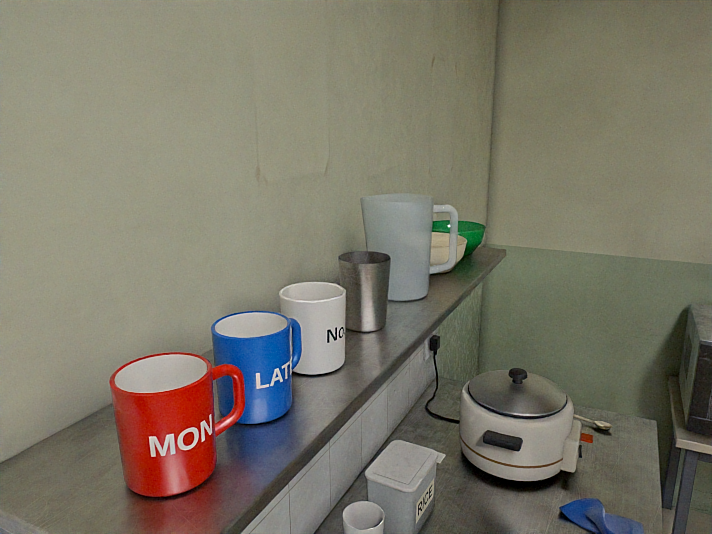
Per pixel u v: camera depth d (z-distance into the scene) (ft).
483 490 4.014
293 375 2.217
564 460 4.078
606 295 6.737
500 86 6.724
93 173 1.853
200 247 2.363
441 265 3.567
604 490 4.009
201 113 2.280
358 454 4.130
